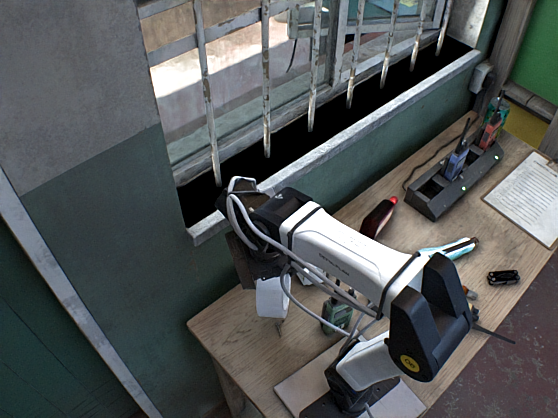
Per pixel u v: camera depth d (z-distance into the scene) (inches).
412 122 49.30
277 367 34.58
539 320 69.26
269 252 26.34
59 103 20.37
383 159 49.54
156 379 43.05
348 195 48.58
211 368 50.62
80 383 47.24
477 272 40.08
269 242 23.40
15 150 20.09
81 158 23.01
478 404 60.78
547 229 43.01
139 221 28.80
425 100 48.39
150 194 28.10
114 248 28.60
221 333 36.49
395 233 43.14
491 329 36.29
